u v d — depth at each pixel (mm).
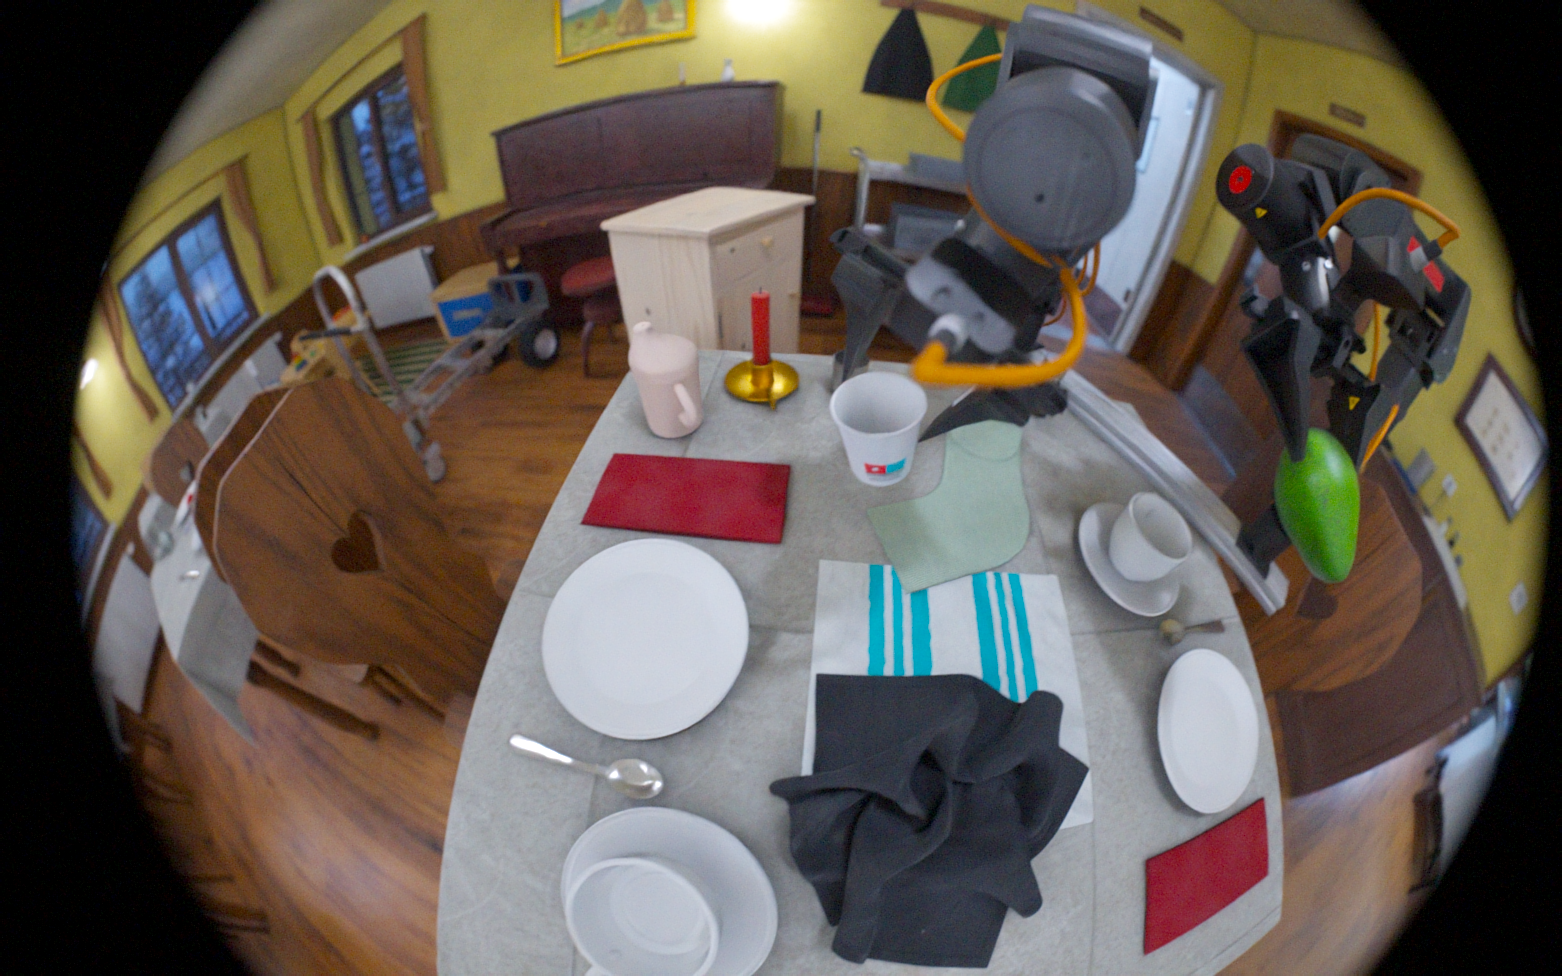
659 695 276
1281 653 373
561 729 256
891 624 333
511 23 875
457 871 158
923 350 123
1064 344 2319
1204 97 924
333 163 1069
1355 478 103
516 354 1950
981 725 276
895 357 1988
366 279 1832
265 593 175
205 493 142
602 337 2038
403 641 374
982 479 441
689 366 402
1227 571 1239
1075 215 103
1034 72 90
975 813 227
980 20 1015
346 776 562
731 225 767
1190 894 144
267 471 186
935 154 1648
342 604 284
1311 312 118
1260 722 240
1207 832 180
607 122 1284
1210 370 1811
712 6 1052
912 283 137
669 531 375
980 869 182
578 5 907
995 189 112
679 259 825
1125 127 82
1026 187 106
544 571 342
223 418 610
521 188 1466
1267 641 410
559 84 1274
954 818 231
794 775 254
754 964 150
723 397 512
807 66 1335
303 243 1358
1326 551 116
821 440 470
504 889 162
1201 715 254
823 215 1960
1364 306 573
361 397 315
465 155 1461
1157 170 1557
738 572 359
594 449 445
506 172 1383
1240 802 191
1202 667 282
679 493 402
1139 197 1815
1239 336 1524
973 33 1090
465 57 942
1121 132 76
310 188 1091
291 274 1355
